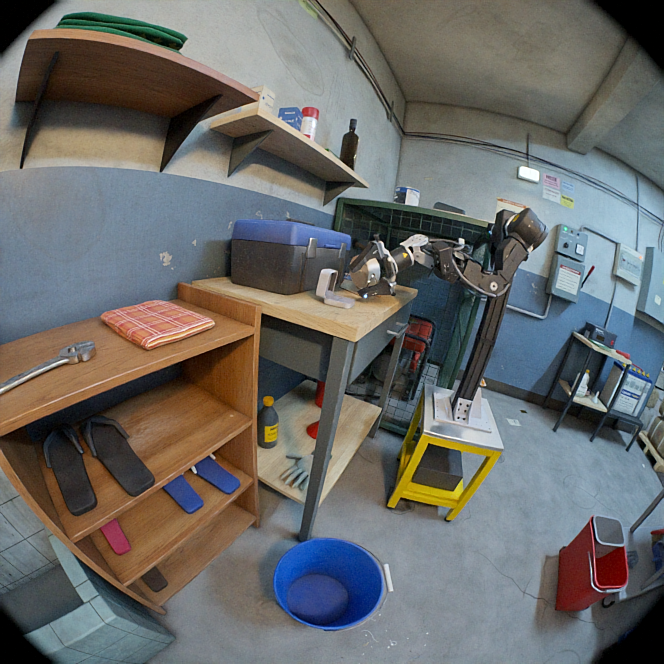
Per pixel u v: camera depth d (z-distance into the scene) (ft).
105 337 1.199
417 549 2.512
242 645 1.139
